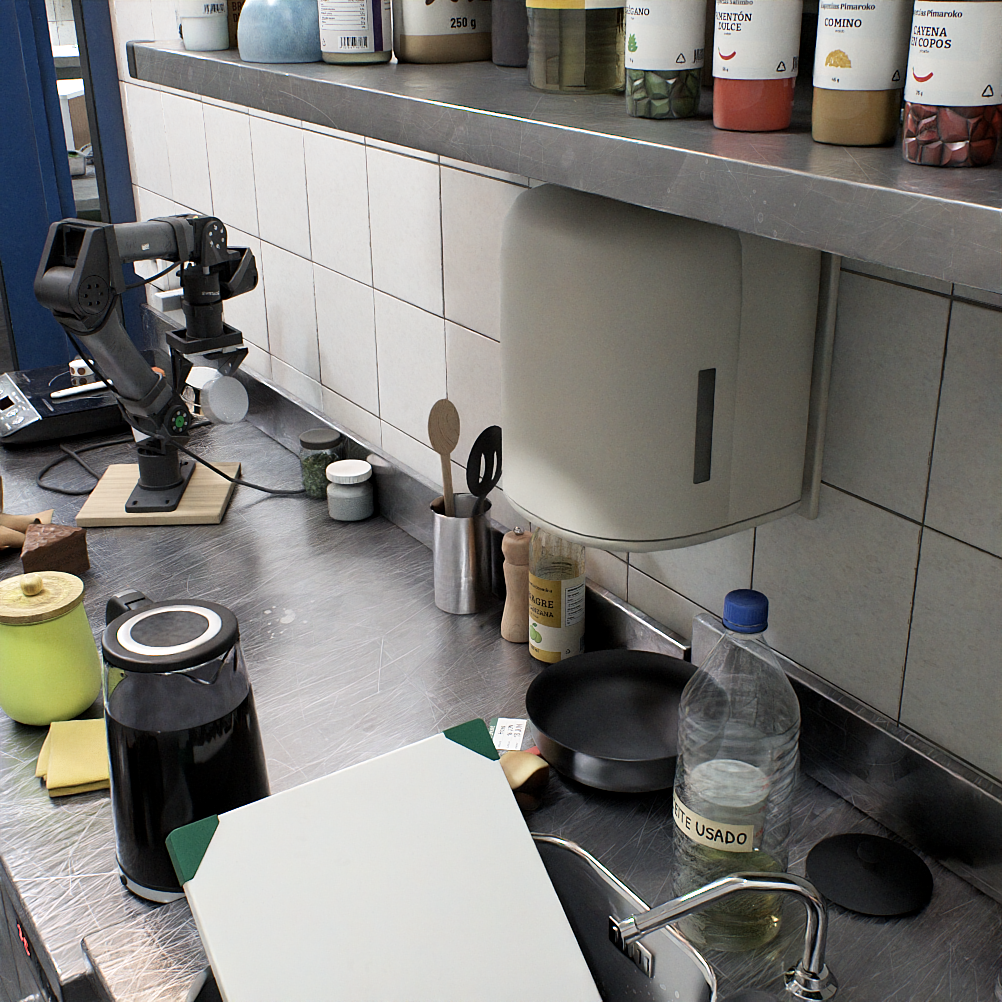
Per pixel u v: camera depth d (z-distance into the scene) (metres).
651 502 1.121
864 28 0.662
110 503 2.030
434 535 1.702
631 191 0.734
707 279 1.056
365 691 1.555
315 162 1.970
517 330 1.140
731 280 1.068
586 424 1.105
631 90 0.795
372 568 1.852
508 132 0.821
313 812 1.149
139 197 2.686
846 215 0.608
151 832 1.190
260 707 1.527
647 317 1.055
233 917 1.086
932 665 1.169
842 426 1.193
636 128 0.760
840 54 0.671
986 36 0.600
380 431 1.999
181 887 1.208
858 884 1.153
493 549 1.746
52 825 1.332
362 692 1.554
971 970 1.073
